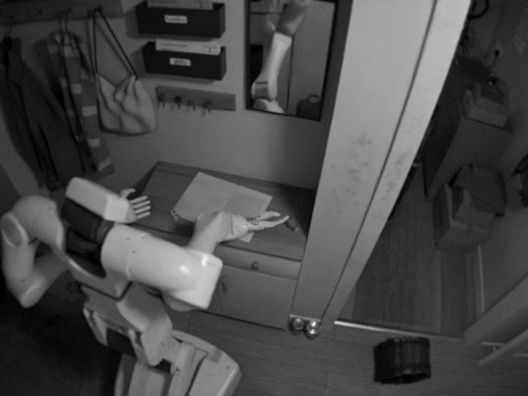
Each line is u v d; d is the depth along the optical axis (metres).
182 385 1.412
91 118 1.431
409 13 0.730
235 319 2.129
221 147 1.553
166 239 1.541
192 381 1.617
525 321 1.667
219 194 1.588
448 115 2.387
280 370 1.952
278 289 1.664
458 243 2.368
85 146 1.634
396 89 0.893
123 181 1.887
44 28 1.218
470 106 2.060
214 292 1.845
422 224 2.583
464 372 1.919
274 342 2.053
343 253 1.495
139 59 1.282
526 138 1.903
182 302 0.787
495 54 2.358
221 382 1.552
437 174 2.490
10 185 1.720
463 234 2.286
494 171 2.208
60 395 1.743
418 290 2.267
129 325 0.919
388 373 1.748
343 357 2.004
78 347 1.940
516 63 2.068
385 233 2.527
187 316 2.123
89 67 1.233
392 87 0.892
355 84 0.913
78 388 1.787
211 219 1.218
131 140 1.632
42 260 0.996
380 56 0.834
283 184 1.634
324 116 1.322
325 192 1.245
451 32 0.721
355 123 1.006
